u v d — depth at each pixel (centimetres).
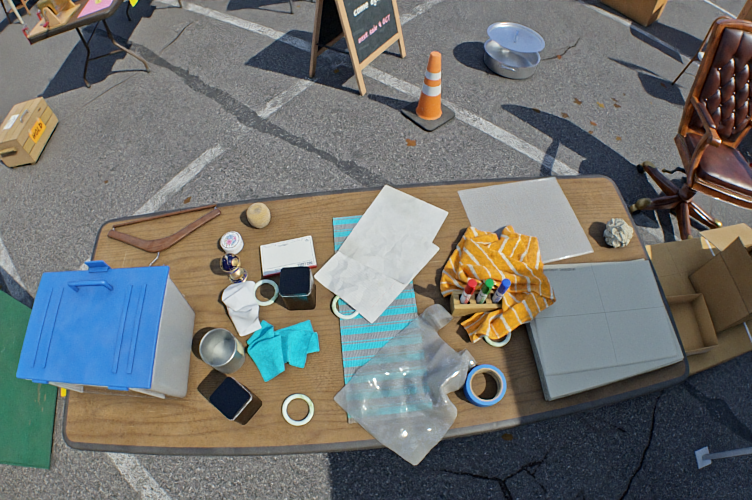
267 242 114.9
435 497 144.1
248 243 114.9
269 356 95.7
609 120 250.1
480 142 235.1
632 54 299.5
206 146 236.8
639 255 112.0
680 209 199.1
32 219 213.7
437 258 112.0
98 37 329.2
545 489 143.3
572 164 227.8
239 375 96.2
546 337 96.7
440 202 121.3
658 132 246.9
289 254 111.6
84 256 199.1
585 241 114.5
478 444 154.1
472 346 99.6
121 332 77.9
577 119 248.8
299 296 97.4
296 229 117.0
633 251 112.7
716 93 155.8
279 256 111.3
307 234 116.1
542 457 150.0
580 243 114.1
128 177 226.9
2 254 200.8
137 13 348.0
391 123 242.9
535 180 125.9
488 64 271.0
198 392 93.8
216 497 143.0
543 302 98.1
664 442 148.3
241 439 88.5
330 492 145.5
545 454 150.5
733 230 134.7
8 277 192.6
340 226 116.9
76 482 140.7
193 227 116.4
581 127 244.9
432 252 112.8
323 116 246.9
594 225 117.3
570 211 119.9
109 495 139.5
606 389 92.6
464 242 112.0
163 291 83.3
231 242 110.6
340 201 121.7
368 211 119.2
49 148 246.7
